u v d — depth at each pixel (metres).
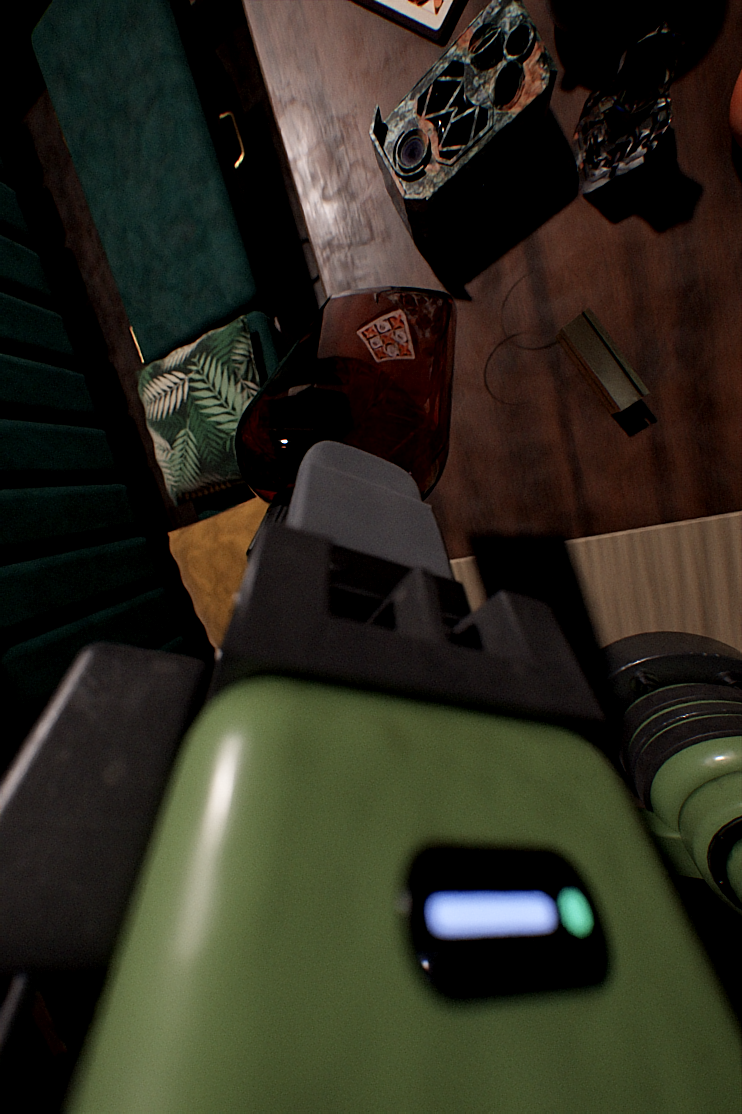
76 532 0.765
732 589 0.327
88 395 0.865
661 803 0.266
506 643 0.051
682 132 0.282
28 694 0.626
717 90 0.271
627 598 0.359
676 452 0.328
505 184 0.328
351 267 0.392
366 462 0.099
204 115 0.709
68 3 0.732
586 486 0.359
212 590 0.823
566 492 0.367
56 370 0.808
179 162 0.724
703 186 0.285
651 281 0.308
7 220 0.784
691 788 0.250
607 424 0.342
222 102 0.884
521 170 0.322
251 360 0.720
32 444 0.725
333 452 0.095
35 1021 0.556
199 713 0.055
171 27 0.680
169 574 1.050
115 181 0.786
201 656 1.089
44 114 0.907
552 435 0.360
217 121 0.757
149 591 0.906
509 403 0.367
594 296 0.324
